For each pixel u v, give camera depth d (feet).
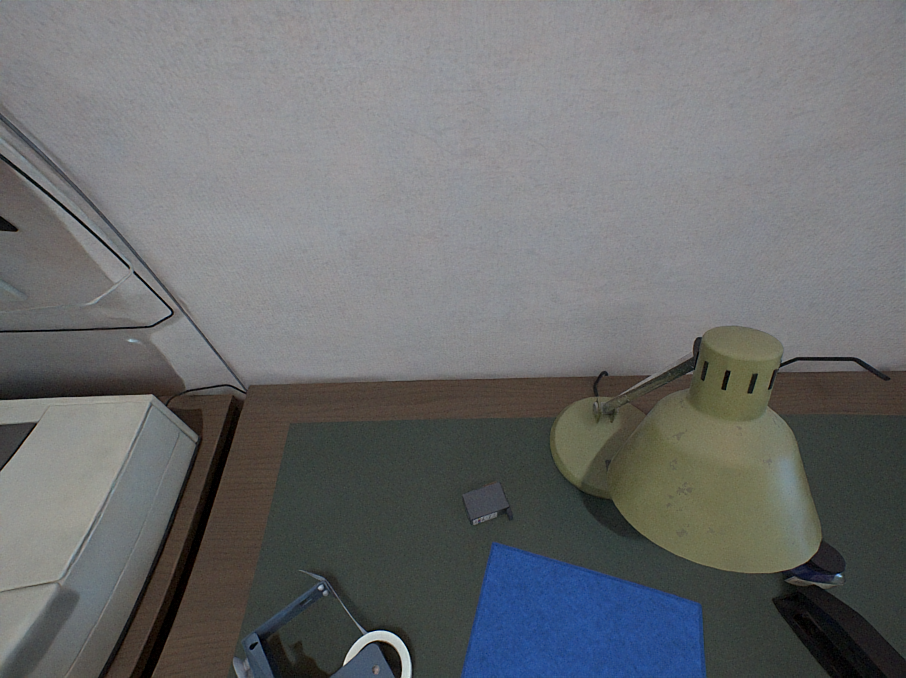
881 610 2.173
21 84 1.694
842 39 1.564
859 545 2.294
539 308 2.473
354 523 2.441
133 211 2.024
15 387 3.094
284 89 1.622
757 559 1.225
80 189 1.958
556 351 2.769
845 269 2.265
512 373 2.954
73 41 1.581
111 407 2.420
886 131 1.783
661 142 1.759
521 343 2.710
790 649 2.092
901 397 2.677
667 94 1.630
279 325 2.598
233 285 2.357
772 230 2.078
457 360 2.847
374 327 2.605
